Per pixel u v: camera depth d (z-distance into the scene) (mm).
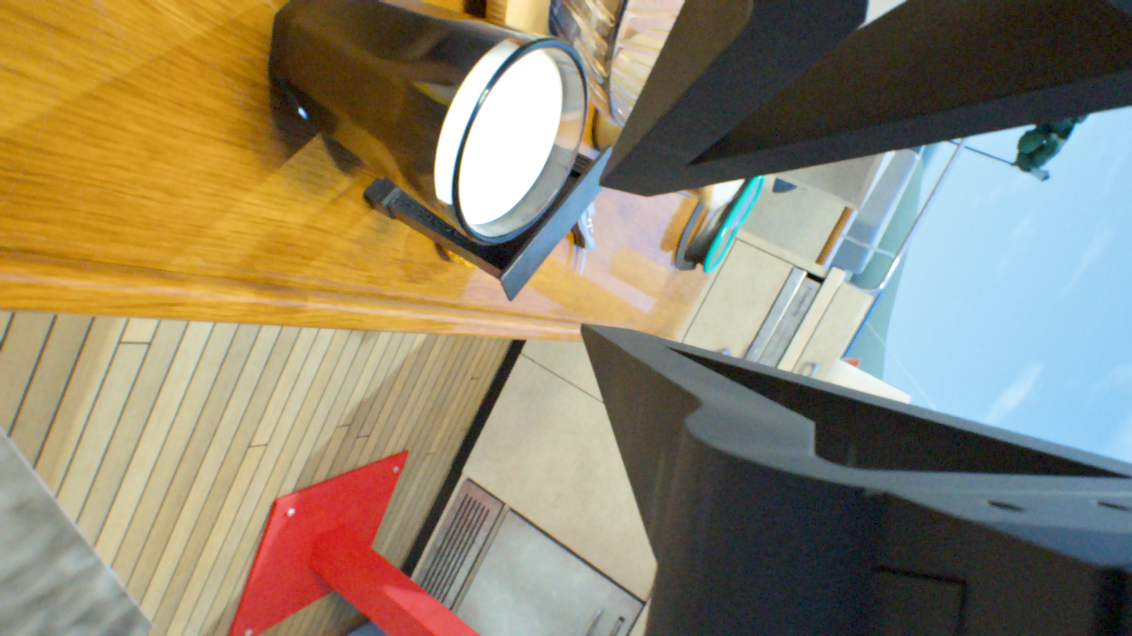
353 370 1626
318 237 339
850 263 6647
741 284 2005
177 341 1149
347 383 1630
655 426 71
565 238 595
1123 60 62
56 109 214
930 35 76
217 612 1626
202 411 1274
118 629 541
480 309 526
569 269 638
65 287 225
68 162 225
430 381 1982
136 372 1109
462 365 2110
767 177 2388
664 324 1094
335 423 1668
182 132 253
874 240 5155
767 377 87
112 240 251
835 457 79
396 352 1750
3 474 396
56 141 218
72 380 1019
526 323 573
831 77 84
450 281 468
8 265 210
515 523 2240
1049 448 67
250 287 302
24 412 980
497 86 236
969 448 69
